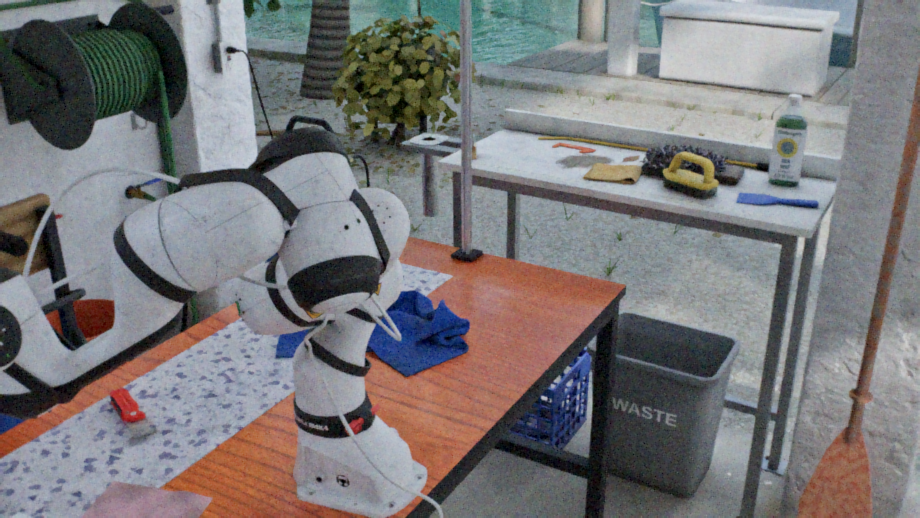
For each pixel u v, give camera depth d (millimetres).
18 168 2708
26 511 1369
